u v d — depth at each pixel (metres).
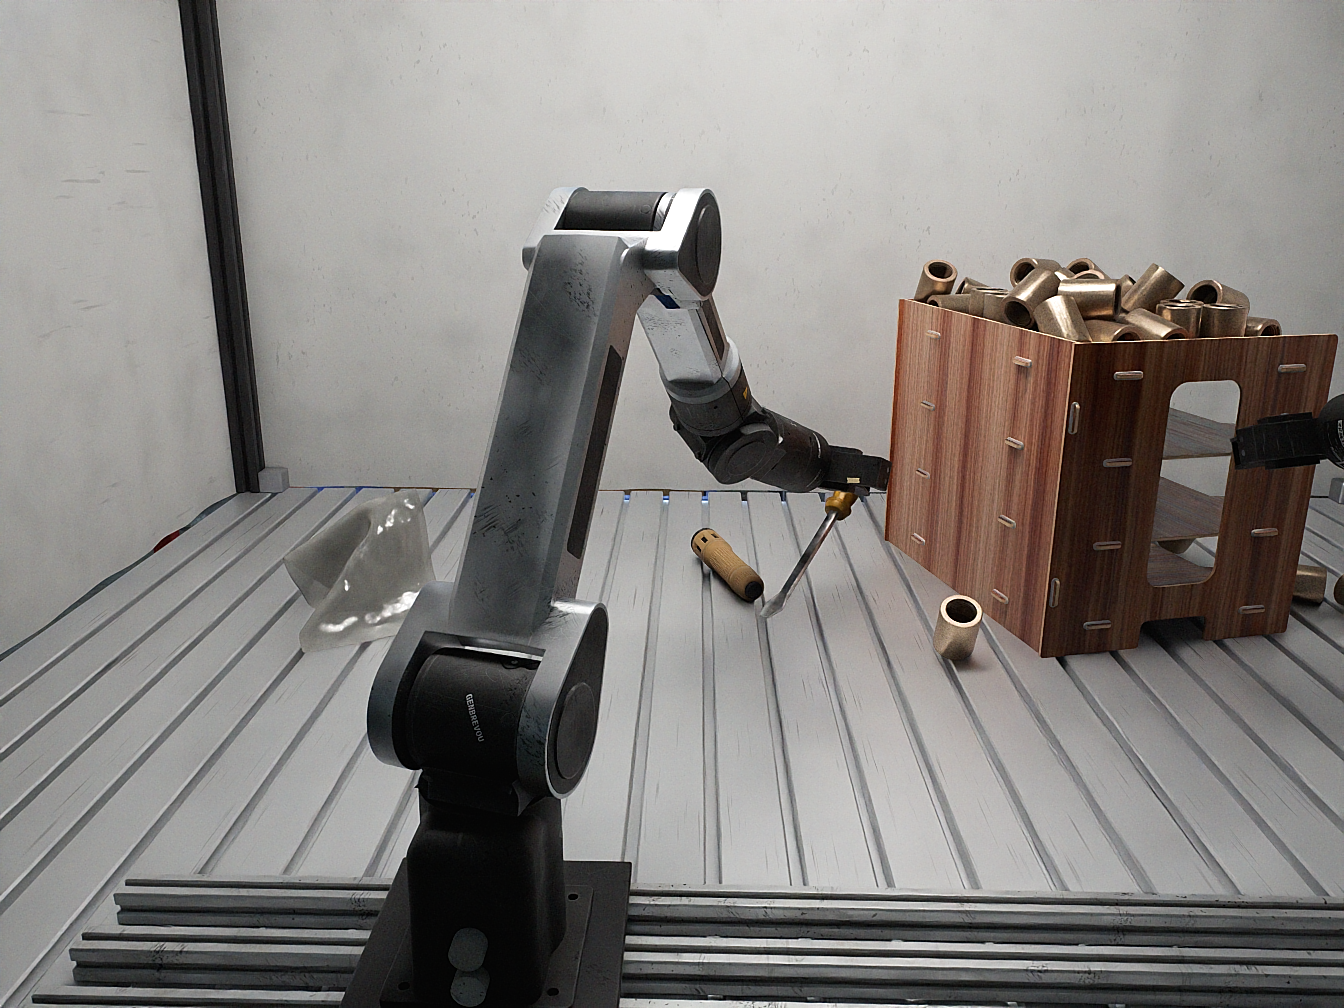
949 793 0.731
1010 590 0.983
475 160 1.312
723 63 1.276
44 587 0.995
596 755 0.778
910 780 0.747
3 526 0.936
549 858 0.523
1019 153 1.293
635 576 1.121
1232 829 0.692
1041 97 1.273
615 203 0.617
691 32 1.265
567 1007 0.502
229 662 0.927
